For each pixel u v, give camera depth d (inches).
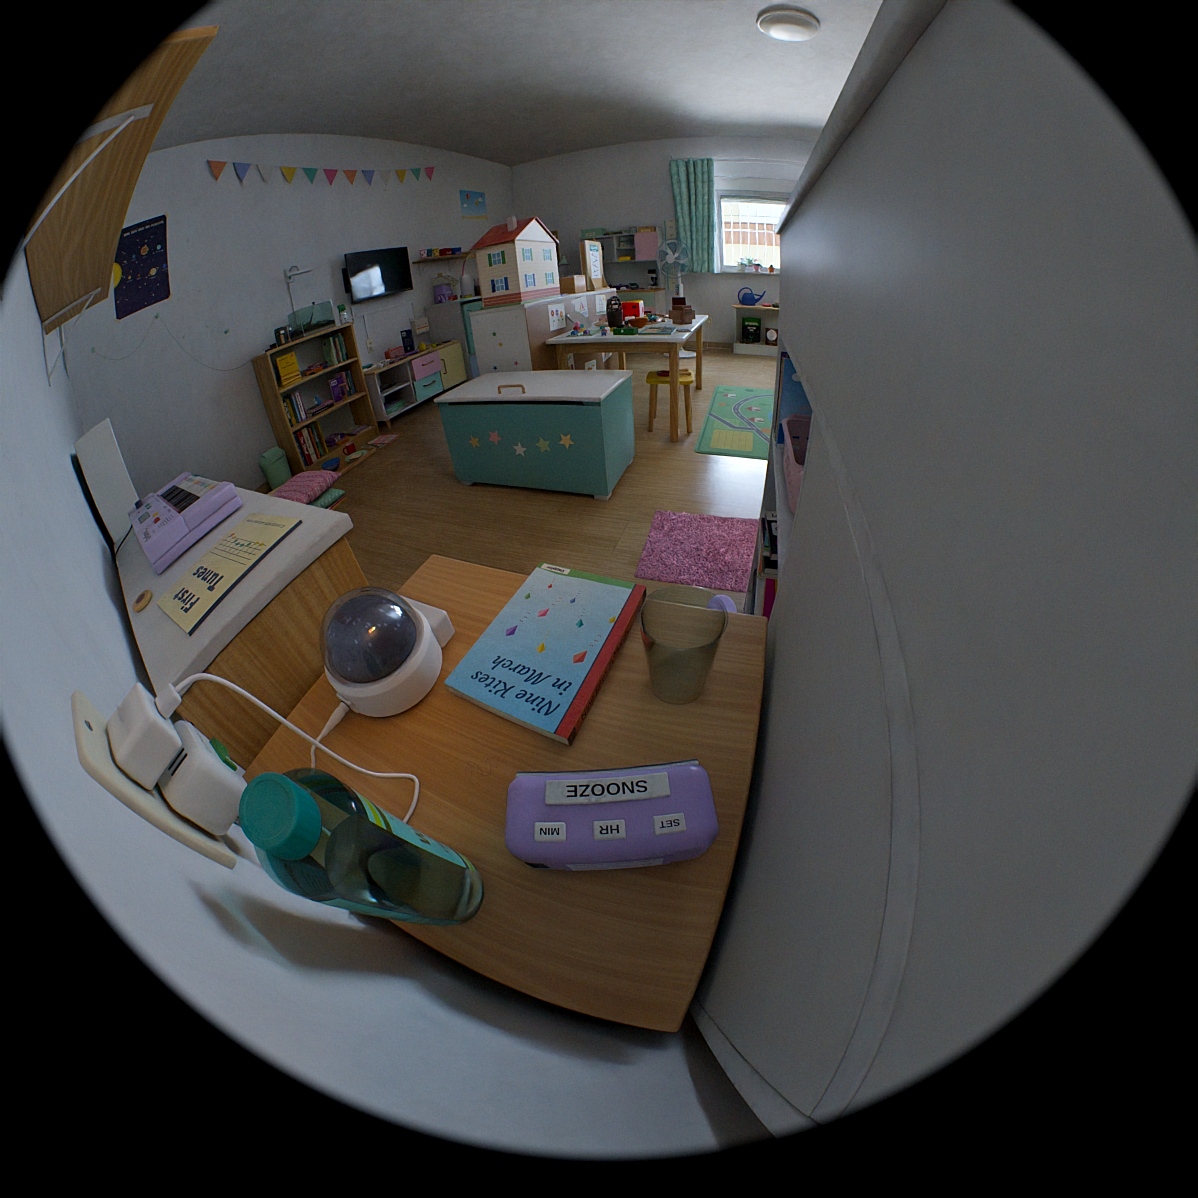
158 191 24.75
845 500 7.71
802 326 15.12
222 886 2.43
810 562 10.72
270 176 54.89
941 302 3.16
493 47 47.76
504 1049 2.14
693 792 7.74
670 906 7.14
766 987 2.71
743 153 123.78
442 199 122.28
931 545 3.60
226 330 62.71
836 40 34.55
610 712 12.94
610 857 6.81
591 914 7.06
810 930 2.87
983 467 2.60
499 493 72.24
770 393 113.57
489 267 69.83
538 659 14.36
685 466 75.95
